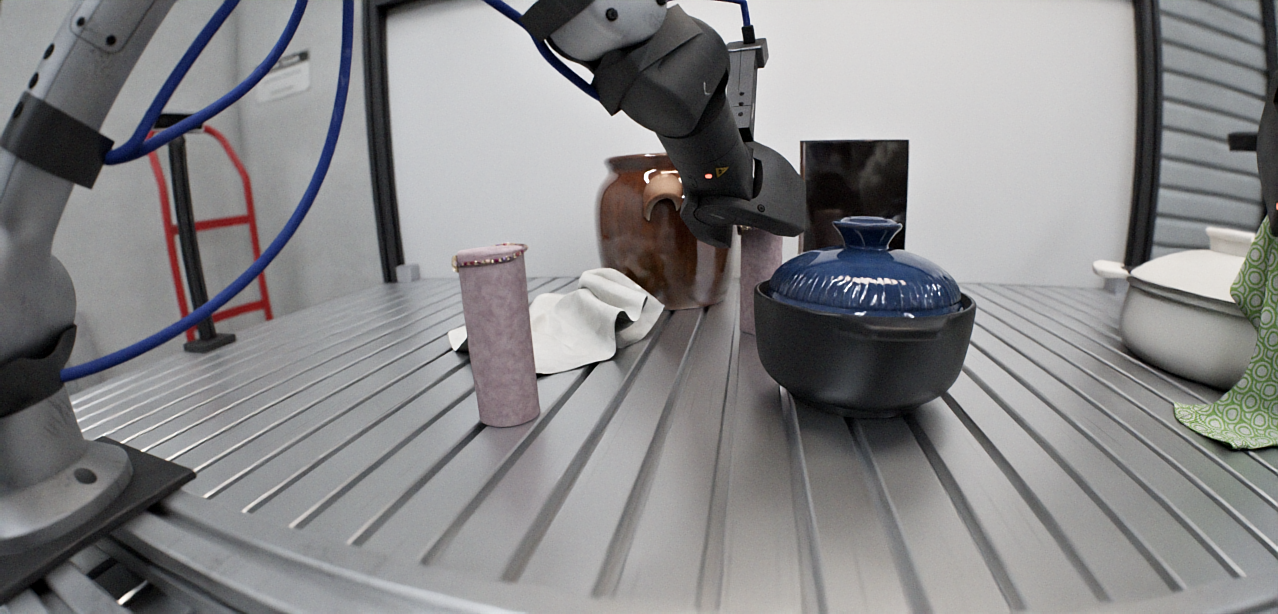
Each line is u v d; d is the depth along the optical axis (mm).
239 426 352
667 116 325
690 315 668
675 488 282
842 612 185
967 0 707
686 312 685
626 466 307
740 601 196
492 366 347
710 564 235
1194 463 239
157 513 182
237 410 383
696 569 217
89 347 952
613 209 665
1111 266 463
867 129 813
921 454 301
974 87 752
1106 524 207
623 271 688
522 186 958
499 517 256
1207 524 184
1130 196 737
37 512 127
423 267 1051
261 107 1439
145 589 172
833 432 338
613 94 327
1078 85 705
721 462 330
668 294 683
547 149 928
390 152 976
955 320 306
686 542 236
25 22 606
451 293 879
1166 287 373
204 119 210
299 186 1503
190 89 1233
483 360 347
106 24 127
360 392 428
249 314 1600
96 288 991
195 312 217
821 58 792
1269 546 153
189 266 544
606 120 892
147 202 1143
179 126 197
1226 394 268
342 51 246
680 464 308
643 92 311
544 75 886
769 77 819
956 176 805
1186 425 285
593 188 935
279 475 285
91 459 168
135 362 1129
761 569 214
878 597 190
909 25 744
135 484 183
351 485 288
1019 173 778
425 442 338
